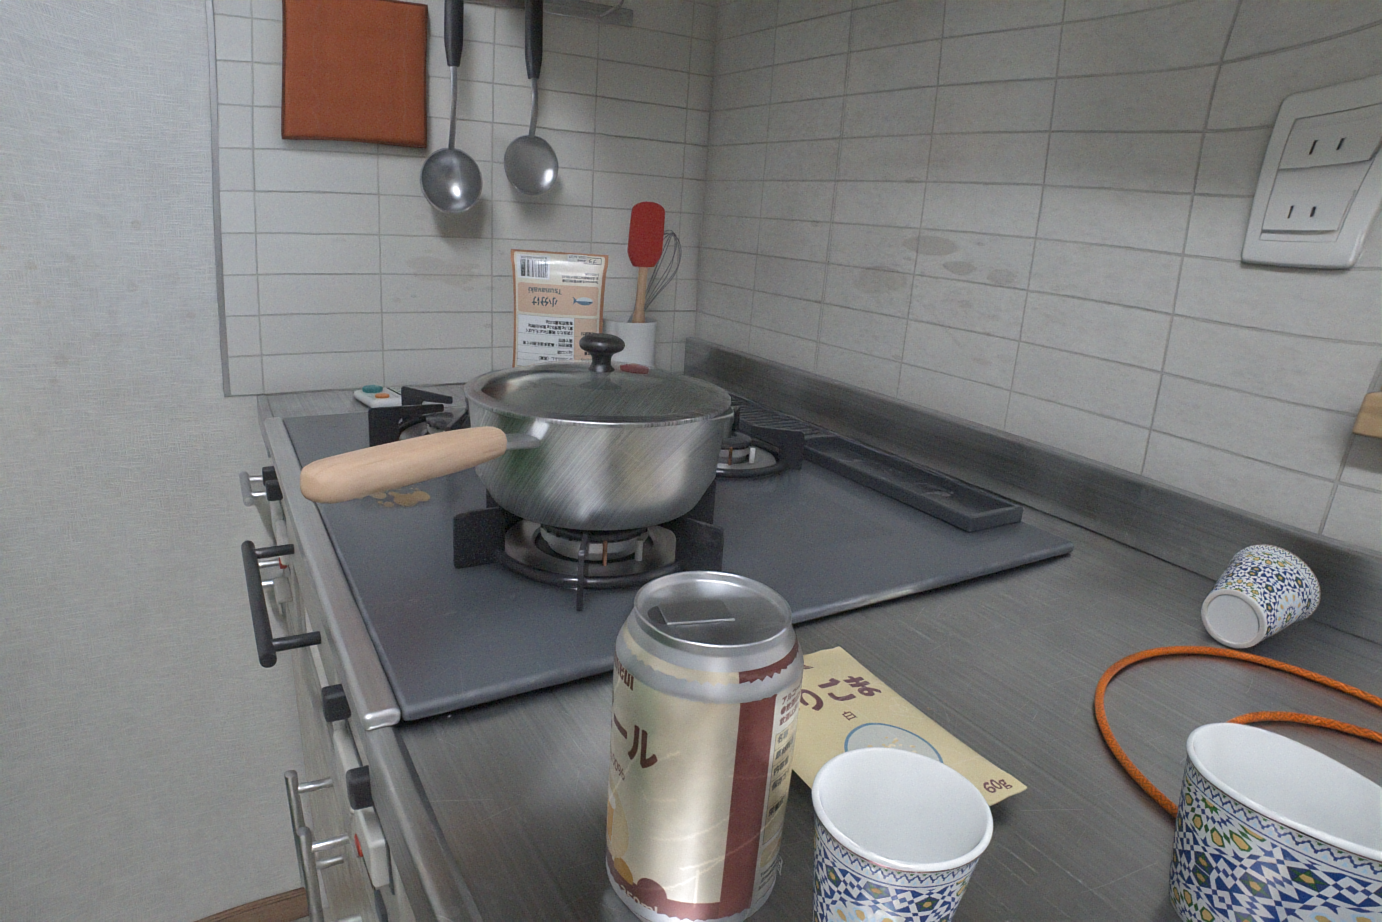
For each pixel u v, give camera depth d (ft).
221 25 2.866
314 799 3.469
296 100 3.012
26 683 3.129
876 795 0.951
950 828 0.901
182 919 3.725
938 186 2.825
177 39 2.814
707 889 0.889
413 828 1.072
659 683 0.838
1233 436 2.036
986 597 1.896
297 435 2.682
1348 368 1.804
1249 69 1.921
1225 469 2.062
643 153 3.885
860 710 1.342
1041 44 2.402
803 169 3.435
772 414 3.209
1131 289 2.252
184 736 3.505
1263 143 1.906
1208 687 1.536
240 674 3.573
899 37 2.900
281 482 2.379
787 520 2.206
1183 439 2.159
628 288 4.038
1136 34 2.140
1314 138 1.805
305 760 3.667
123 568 3.202
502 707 1.368
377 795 1.234
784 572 1.881
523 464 1.637
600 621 1.604
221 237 3.076
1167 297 2.160
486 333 3.732
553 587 1.734
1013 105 2.522
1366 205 1.749
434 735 1.283
